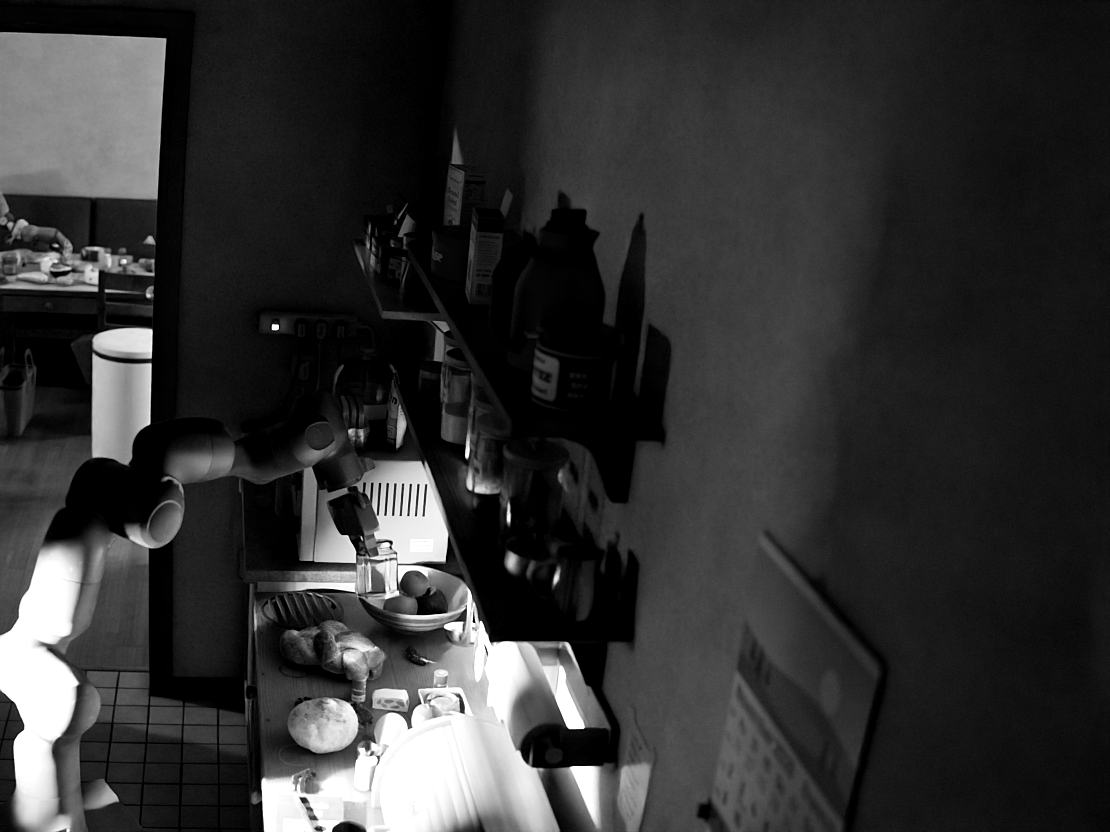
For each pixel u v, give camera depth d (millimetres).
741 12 1532
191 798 3622
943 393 1078
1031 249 956
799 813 1298
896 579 1144
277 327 3786
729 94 1567
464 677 2702
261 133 3652
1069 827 875
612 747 1911
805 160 1354
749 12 1508
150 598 4011
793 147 1384
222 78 3581
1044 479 933
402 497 3004
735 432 1524
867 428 1209
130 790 3616
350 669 2596
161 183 3629
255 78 3600
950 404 1067
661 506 1767
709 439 1604
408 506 3013
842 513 1253
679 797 1652
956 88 1061
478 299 2298
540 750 1897
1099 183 873
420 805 2043
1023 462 961
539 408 1772
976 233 1032
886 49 1182
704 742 1578
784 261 1402
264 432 2478
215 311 3785
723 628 1536
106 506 2122
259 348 3847
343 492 2972
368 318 3885
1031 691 935
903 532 1136
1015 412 973
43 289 5755
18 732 3803
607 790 1952
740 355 1516
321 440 2465
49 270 5934
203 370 3833
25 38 6783
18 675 2086
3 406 6012
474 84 3217
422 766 2126
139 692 4118
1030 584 945
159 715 4007
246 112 3625
